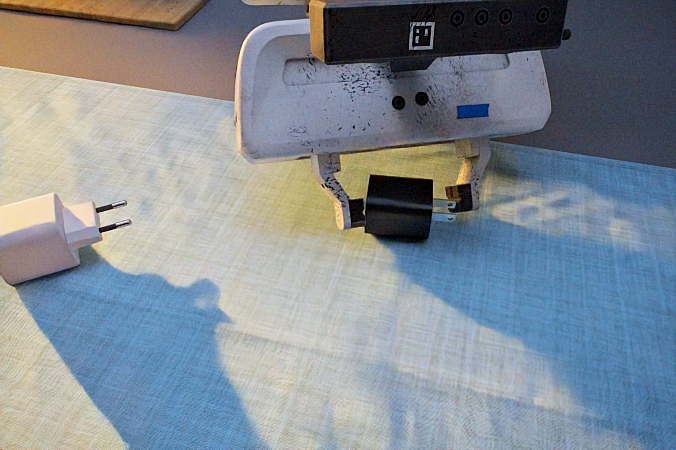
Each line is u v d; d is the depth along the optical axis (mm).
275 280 313
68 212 318
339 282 311
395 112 311
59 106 448
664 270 316
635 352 277
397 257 325
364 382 266
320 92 300
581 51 509
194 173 383
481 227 342
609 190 366
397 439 246
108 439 247
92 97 457
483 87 324
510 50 258
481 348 279
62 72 490
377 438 246
